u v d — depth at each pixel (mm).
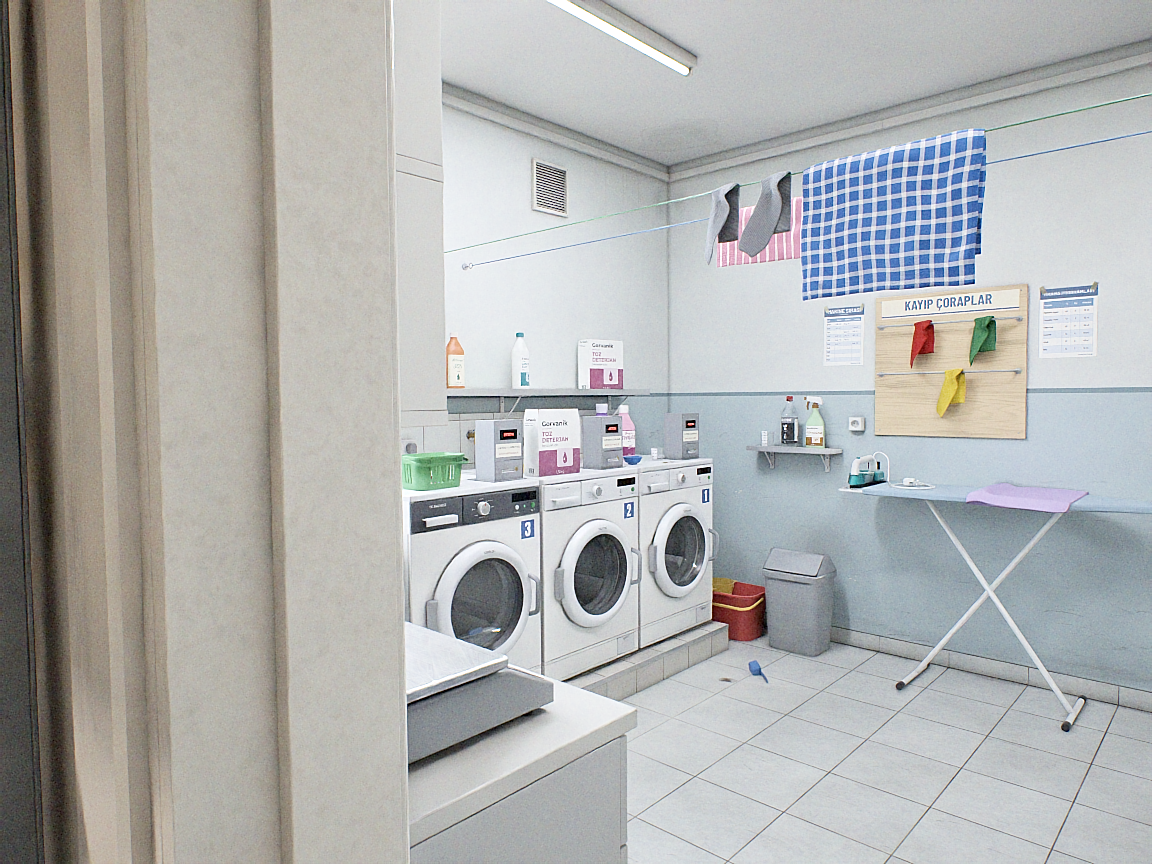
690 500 3679
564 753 945
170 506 296
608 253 4135
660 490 3487
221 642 312
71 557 343
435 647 1005
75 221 317
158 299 291
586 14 2591
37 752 402
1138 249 2989
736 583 4204
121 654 308
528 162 3674
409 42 797
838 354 3847
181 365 298
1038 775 2527
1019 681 3332
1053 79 3141
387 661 358
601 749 998
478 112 3404
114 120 301
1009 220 3295
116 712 309
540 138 3730
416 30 803
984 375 3376
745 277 4196
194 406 302
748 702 3156
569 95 3449
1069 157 3134
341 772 341
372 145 345
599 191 4067
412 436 3203
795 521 4048
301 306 322
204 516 306
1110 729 2866
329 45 328
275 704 330
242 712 319
